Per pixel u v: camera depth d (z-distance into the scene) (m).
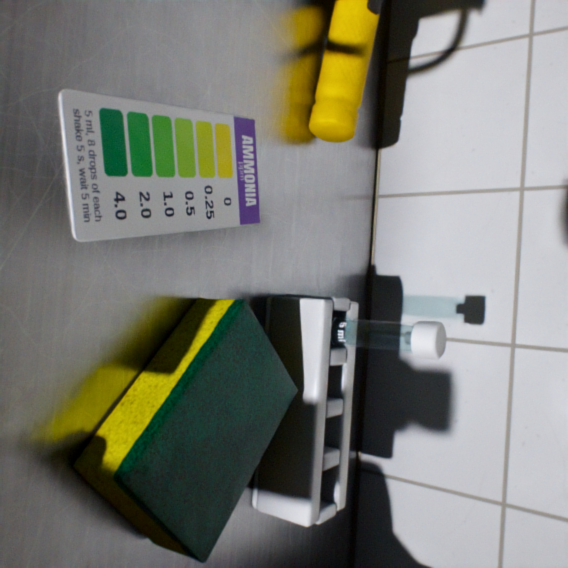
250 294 0.327
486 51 0.413
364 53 0.362
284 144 0.348
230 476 0.265
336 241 0.407
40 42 0.214
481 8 0.417
